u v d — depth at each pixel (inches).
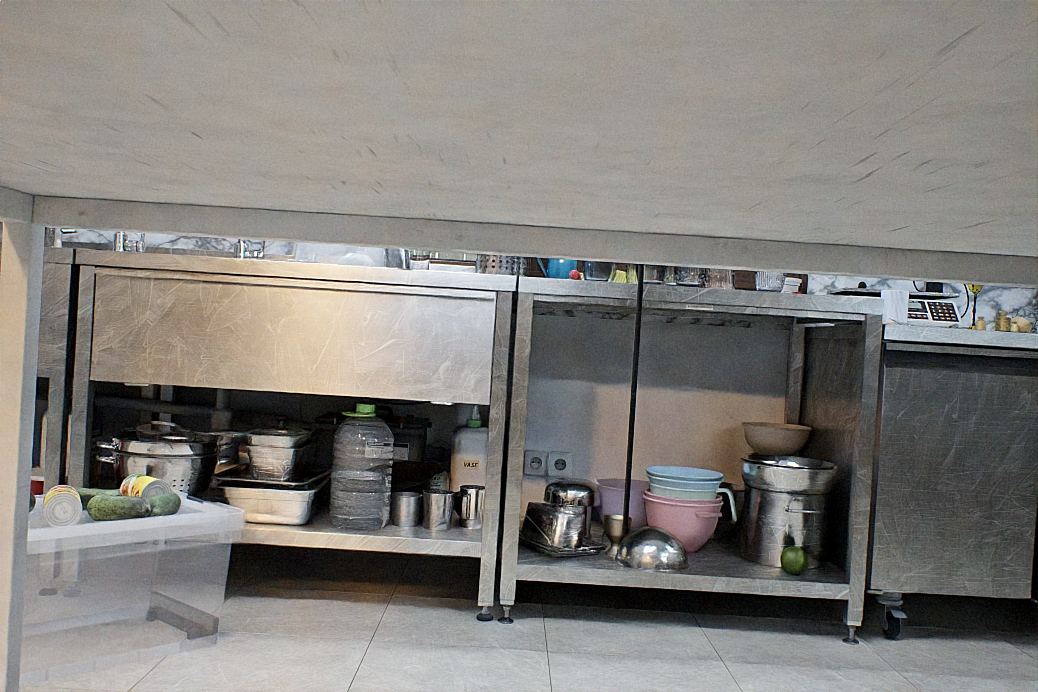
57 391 102.72
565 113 22.95
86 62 20.98
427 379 103.04
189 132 28.24
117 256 102.11
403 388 103.03
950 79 18.27
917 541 104.01
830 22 15.56
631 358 132.05
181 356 102.86
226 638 92.97
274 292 102.84
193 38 18.67
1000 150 24.01
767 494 110.03
